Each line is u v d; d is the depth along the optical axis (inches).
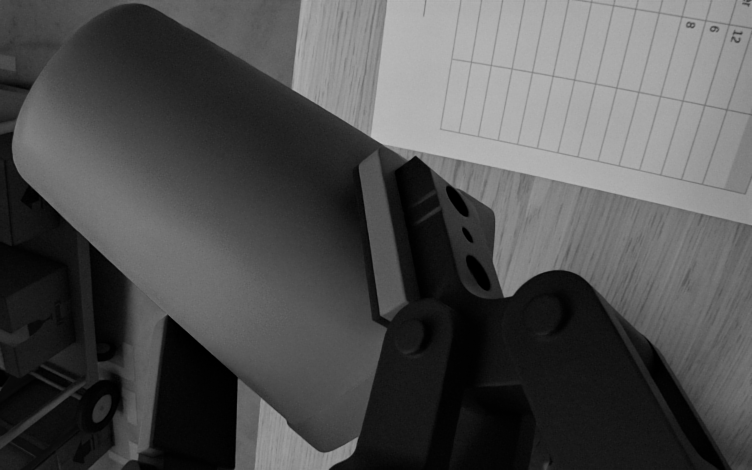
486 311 3.03
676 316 13.90
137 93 4.27
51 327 67.13
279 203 4.28
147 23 4.61
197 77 4.49
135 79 4.29
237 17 53.54
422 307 3.11
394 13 14.01
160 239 4.48
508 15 12.99
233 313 4.63
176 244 4.45
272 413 20.72
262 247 4.28
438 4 13.52
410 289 3.39
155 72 4.35
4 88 60.57
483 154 14.43
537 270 14.99
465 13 13.36
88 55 4.26
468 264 3.67
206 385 5.43
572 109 13.18
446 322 2.94
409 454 2.73
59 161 4.42
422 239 3.64
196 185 4.26
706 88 11.84
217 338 4.89
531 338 2.53
